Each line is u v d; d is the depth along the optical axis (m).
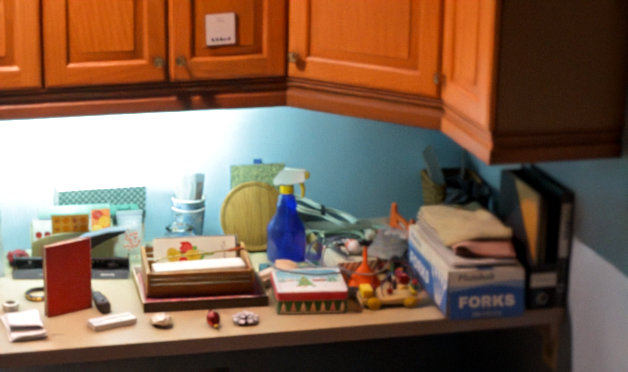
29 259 3.895
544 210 3.585
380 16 3.541
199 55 3.688
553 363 3.747
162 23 3.635
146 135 4.062
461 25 3.340
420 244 3.802
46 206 3.937
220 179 4.140
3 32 3.574
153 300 3.673
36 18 3.577
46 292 3.622
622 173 3.319
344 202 4.228
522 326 3.944
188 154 4.100
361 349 4.387
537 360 3.860
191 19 3.654
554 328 3.712
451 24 3.401
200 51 3.682
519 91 3.220
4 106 3.647
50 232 3.946
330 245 4.070
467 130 3.395
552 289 3.639
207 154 4.110
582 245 3.550
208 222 4.174
